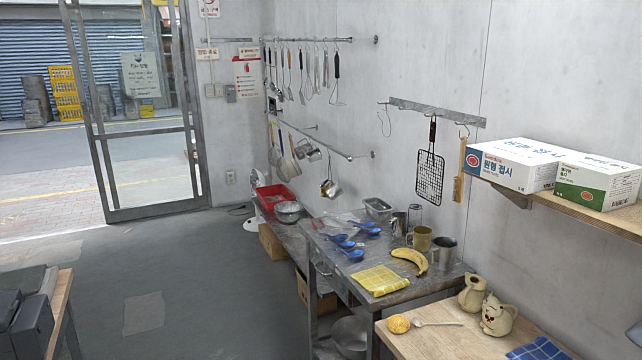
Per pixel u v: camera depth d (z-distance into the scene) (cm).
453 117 150.5
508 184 103.9
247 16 393.1
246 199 450.5
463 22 139.3
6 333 112.0
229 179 431.1
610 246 104.4
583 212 89.2
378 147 204.3
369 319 142.4
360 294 139.0
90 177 540.8
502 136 131.2
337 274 155.8
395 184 194.9
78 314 270.5
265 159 445.4
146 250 351.2
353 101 221.5
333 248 168.3
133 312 271.6
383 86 191.6
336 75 203.1
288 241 279.1
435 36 153.3
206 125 408.4
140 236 376.3
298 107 303.0
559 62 109.7
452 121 151.7
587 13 101.0
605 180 86.8
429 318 133.3
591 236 108.7
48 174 555.9
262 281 303.7
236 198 445.3
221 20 384.7
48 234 382.3
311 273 198.1
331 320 260.8
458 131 149.6
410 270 151.6
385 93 191.0
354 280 146.0
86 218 416.3
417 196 179.6
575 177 92.9
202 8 374.5
